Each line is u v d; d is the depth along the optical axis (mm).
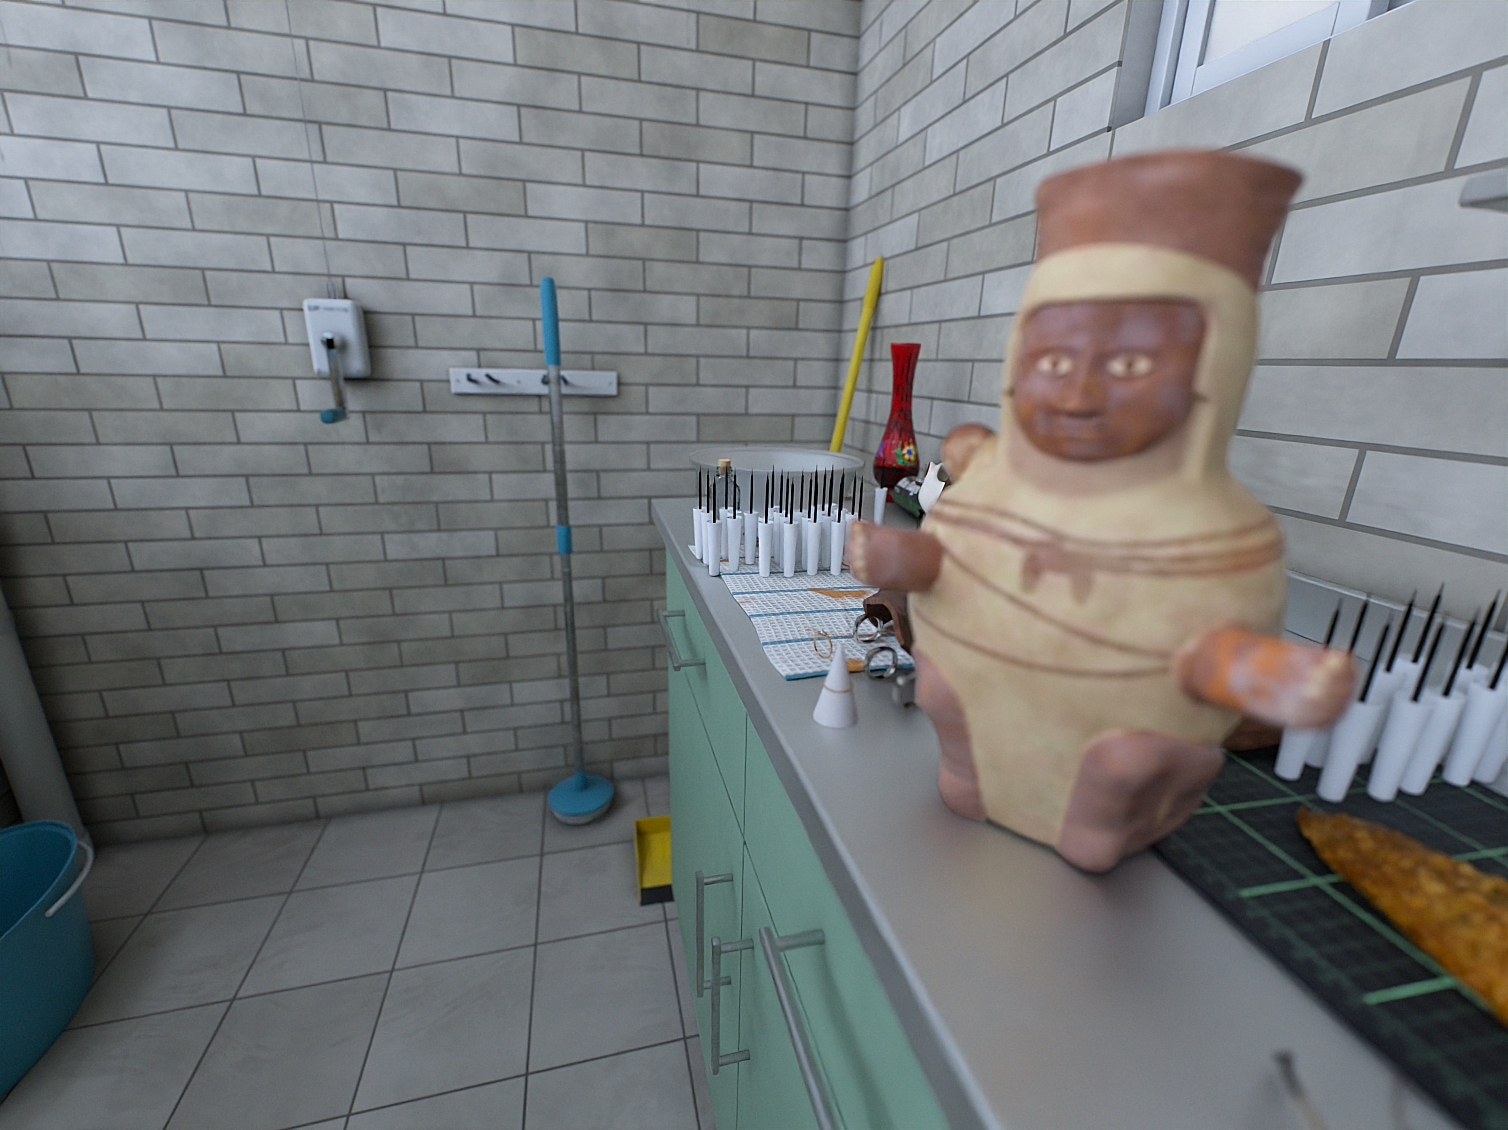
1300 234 568
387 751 1583
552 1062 1054
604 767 1744
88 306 1195
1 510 1253
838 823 322
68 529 1289
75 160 1132
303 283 1265
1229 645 227
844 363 1545
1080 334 242
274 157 1197
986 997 235
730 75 1338
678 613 915
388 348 1332
